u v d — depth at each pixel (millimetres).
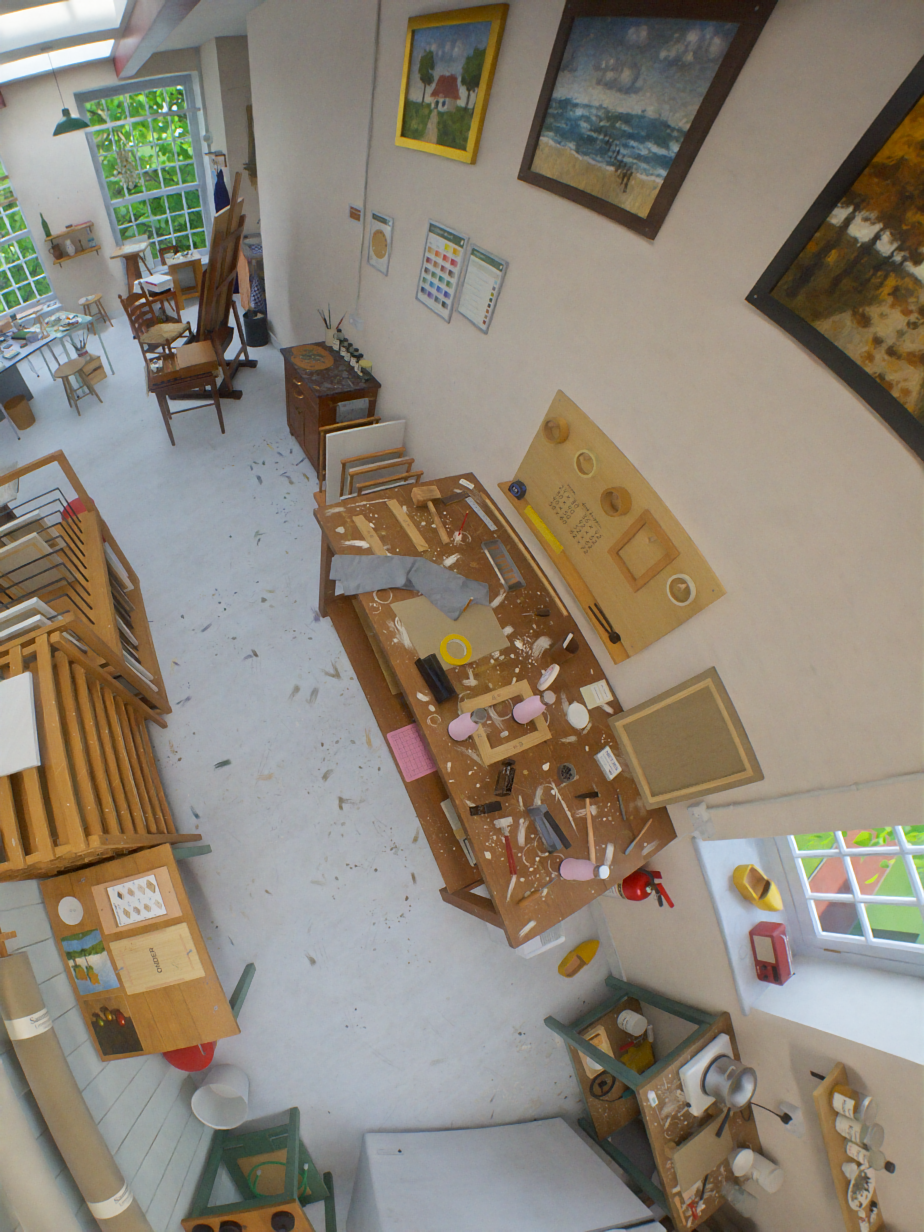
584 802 1338
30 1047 807
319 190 1639
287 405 2850
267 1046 1775
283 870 2097
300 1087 1690
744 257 419
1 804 1045
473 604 1599
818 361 405
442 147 851
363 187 1346
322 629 2544
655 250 578
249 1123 1607
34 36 846
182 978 1276
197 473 3007
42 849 1007
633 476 1030
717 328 566
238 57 1551
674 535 972
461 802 1354
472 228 1033
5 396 3300
